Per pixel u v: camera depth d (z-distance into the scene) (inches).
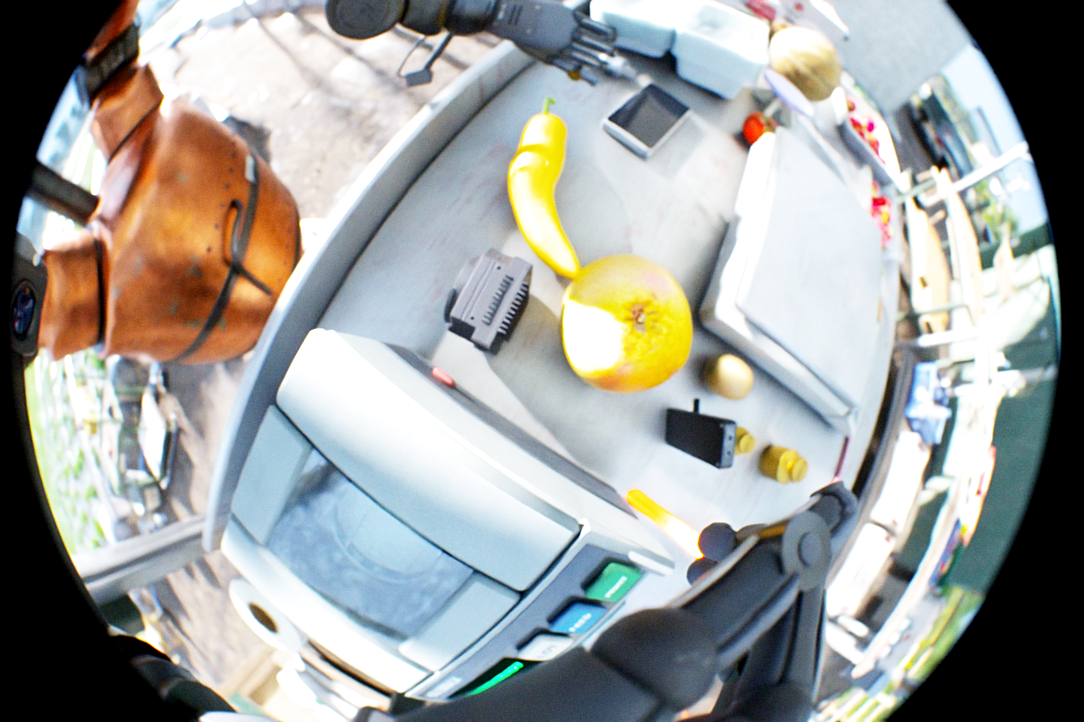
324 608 4.38
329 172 48.25
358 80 51.70
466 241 11.93
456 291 9.00
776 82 11.76
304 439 5.00
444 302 11.60
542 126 10.73
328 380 5.07
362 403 5.05
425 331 11.45
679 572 10.44
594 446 11.12
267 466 4.77
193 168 7.47
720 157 13.00
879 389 11.81
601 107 13.07
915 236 39.59
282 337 9.63
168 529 6.73
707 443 8.24
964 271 21.19
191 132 6.89
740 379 9.71
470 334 8.86
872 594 37.69
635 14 10.82
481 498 4.92
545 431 11.14
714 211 12.54
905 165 60.37
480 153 12.48
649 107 12.56
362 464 4.91
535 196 10.39
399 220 11.97
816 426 11.43
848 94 14.57
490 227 12.03
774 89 11.90
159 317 7.69
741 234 10.19
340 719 20.87
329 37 54.56
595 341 8.44
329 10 4.97
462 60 52.70
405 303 11.55
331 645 4.15
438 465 4.97
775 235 9.08
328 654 35.06
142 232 5.57
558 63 9.25
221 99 50.77
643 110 12.51
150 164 5.10
